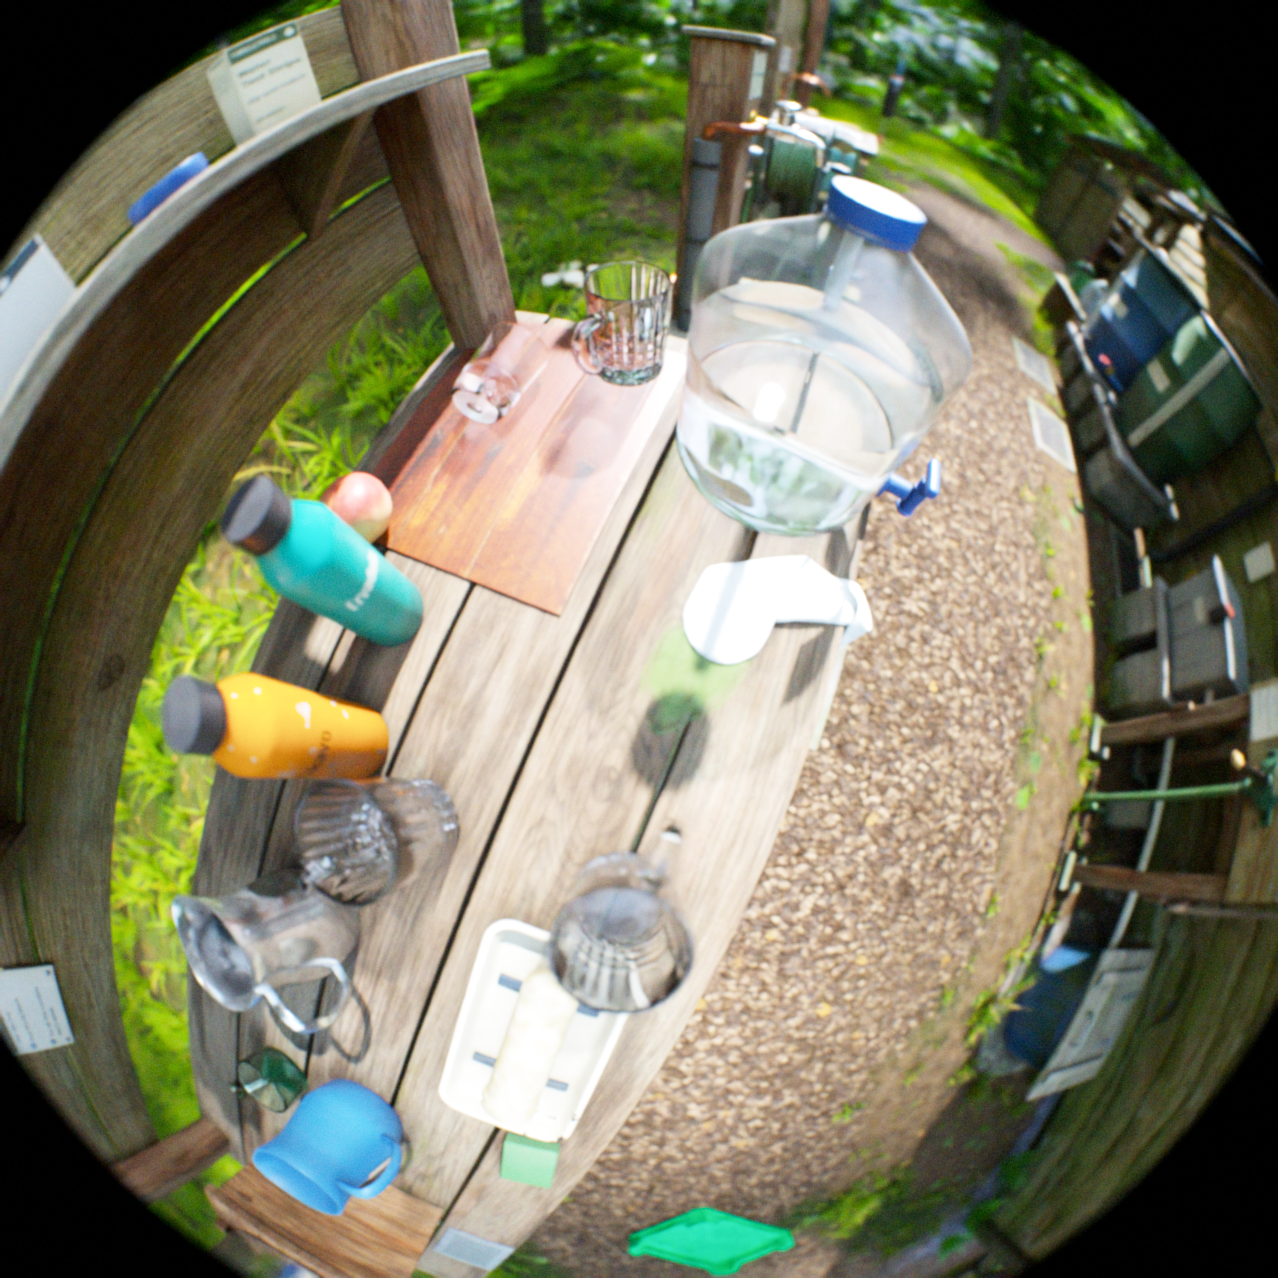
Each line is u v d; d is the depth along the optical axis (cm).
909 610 126.6
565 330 51.9
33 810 11.6
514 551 43.9
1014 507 137.3
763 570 42.4
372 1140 22.3
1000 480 140.2
